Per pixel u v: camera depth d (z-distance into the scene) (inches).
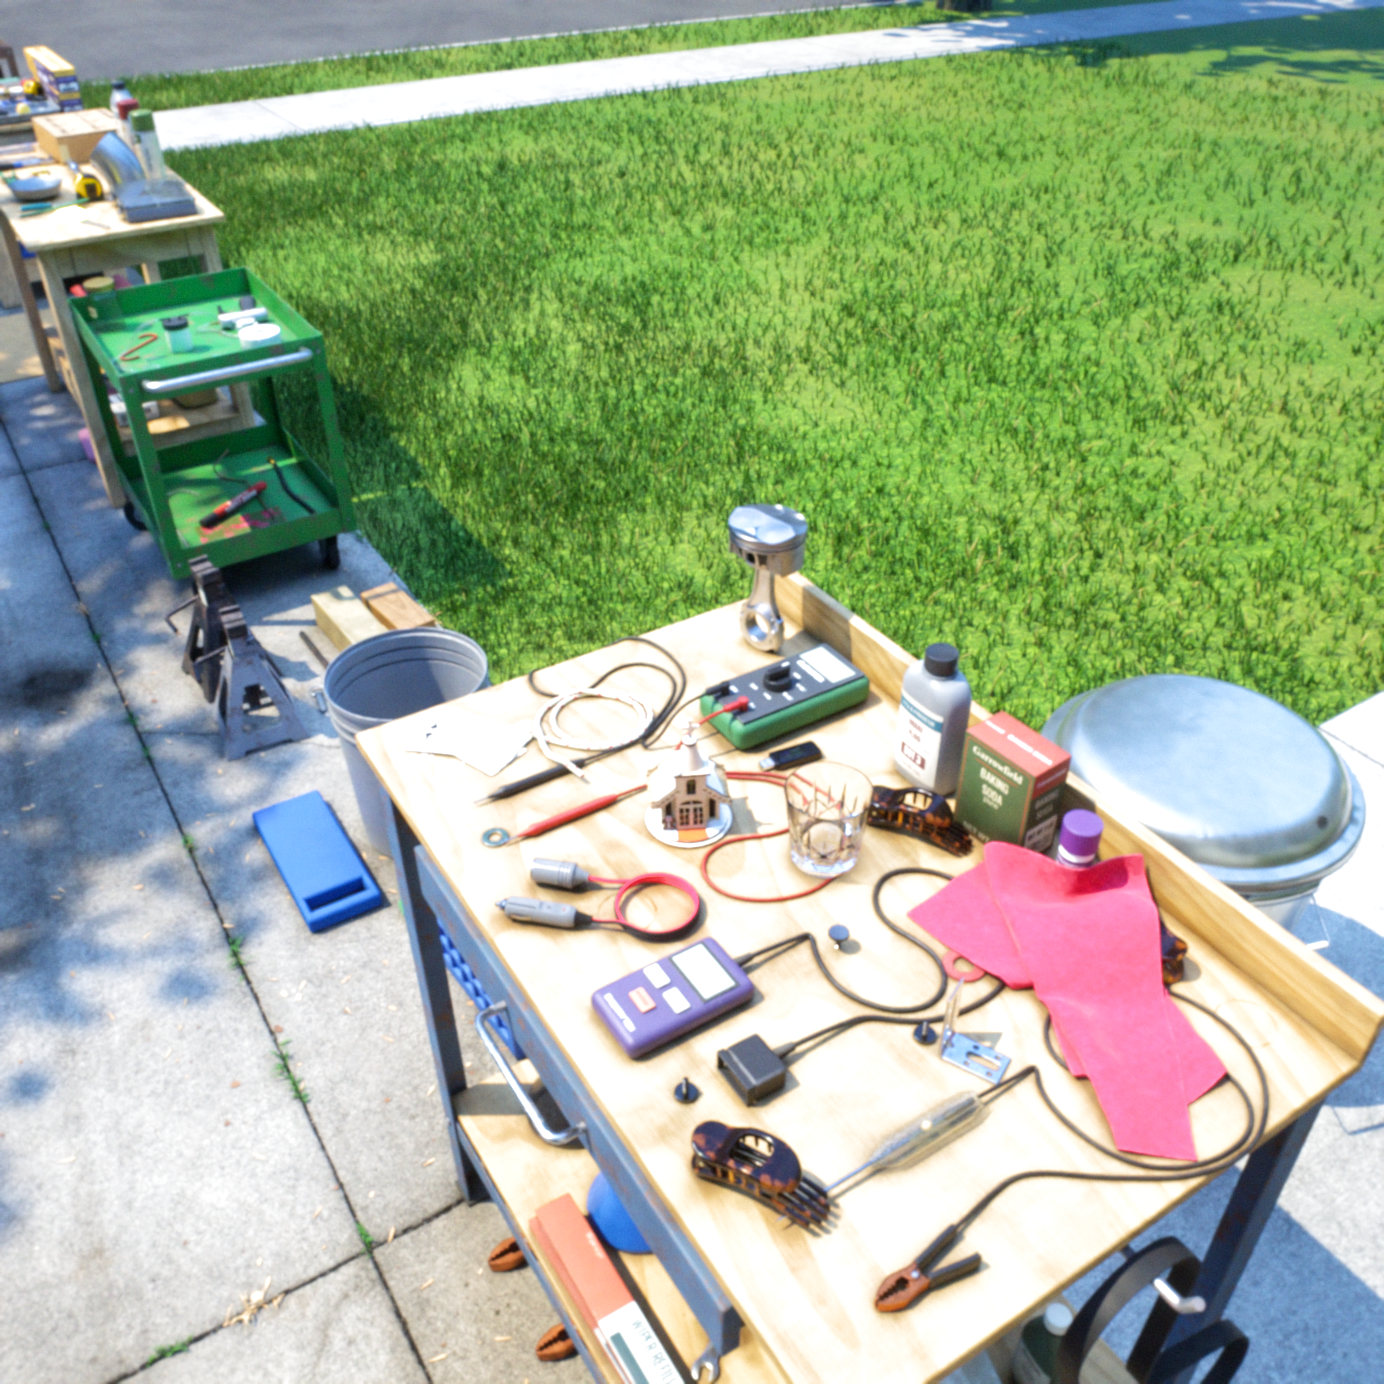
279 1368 65.79
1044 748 46.84
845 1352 33.34
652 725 55.40
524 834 49.48
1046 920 44.45
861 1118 39.24
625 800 51.51
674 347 181.85
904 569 132.36
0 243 194.77
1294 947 41.84
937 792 51.28
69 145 150.01
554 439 159.42
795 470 147.11
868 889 47.39
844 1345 33.49
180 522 130.02
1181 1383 53.51
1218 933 44.44
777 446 155.80
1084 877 45.77
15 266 161.66
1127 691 77.61
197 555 120.94
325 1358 66.24
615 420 160.90
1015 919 44.88
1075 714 76.41
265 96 337.46
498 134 296.85
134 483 137.30
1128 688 77.88
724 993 42.25
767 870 48.22
